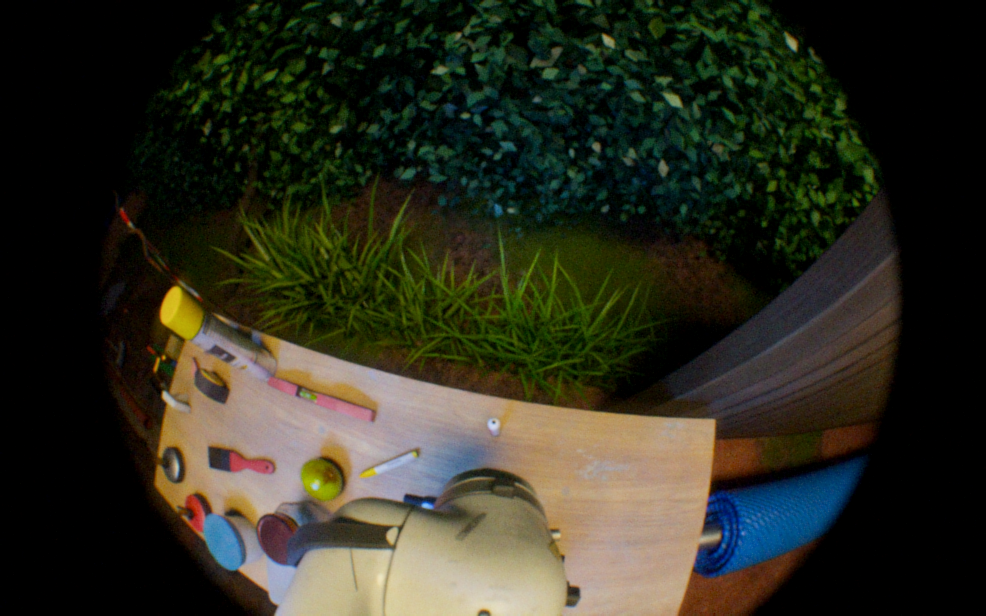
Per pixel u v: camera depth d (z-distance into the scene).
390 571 0.086
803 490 0.532
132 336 1.306
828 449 1.033
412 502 0.193
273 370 0.521
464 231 1.785
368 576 0.081
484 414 0.507
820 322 0.219
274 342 0.559
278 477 0.428
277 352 0.549
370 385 0.527
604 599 0.334
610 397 1.348
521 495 0.164
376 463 0.461
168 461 0.354
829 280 0.199
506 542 0.109
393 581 0.083
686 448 0.462
